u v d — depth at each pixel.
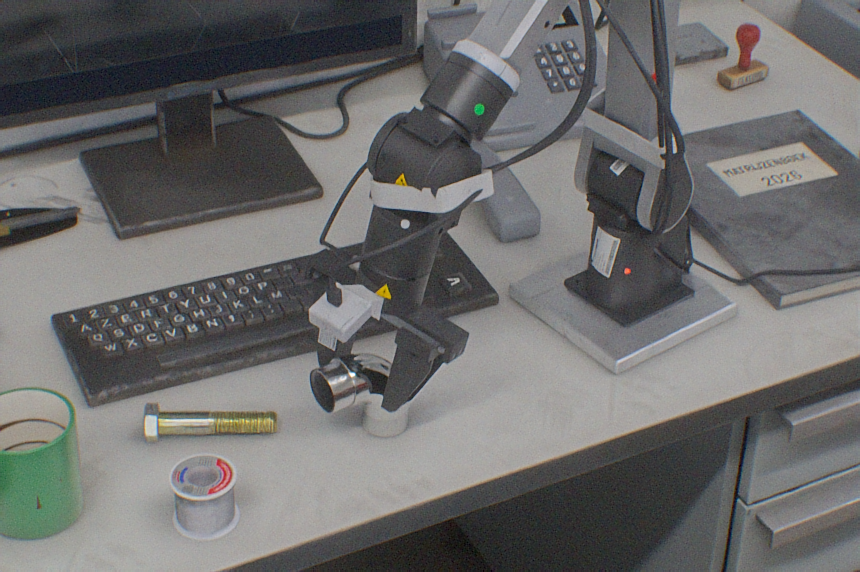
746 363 1.552
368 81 1.982
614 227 1.543
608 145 1.513
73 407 1.338
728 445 1.626
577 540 1.988
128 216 1.712
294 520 1.373
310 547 1.358
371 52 1.797
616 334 1.558
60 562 1.329
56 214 1.726
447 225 1.323
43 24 1.630
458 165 1.286
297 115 1.914
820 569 1.780
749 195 1.753
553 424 1.477
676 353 1.563
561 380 1.527
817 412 1.585
